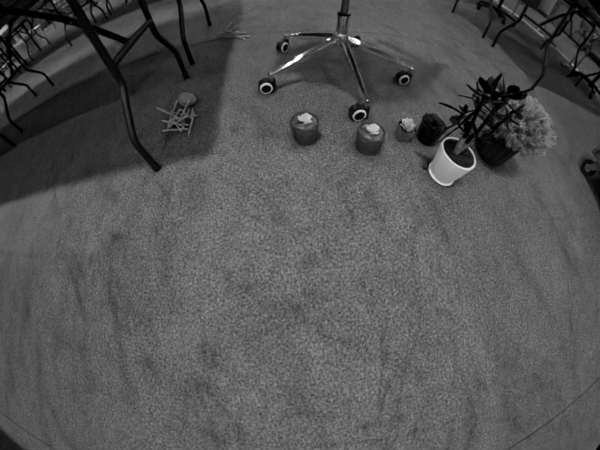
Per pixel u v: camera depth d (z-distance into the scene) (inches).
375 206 24.94
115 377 18.74
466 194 25.24
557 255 21.44
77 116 35.38
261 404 18.23
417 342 19.64
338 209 24.93
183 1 59.06
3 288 22.08
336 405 17.97
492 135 23.56
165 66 38.24
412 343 19.65
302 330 20.70
